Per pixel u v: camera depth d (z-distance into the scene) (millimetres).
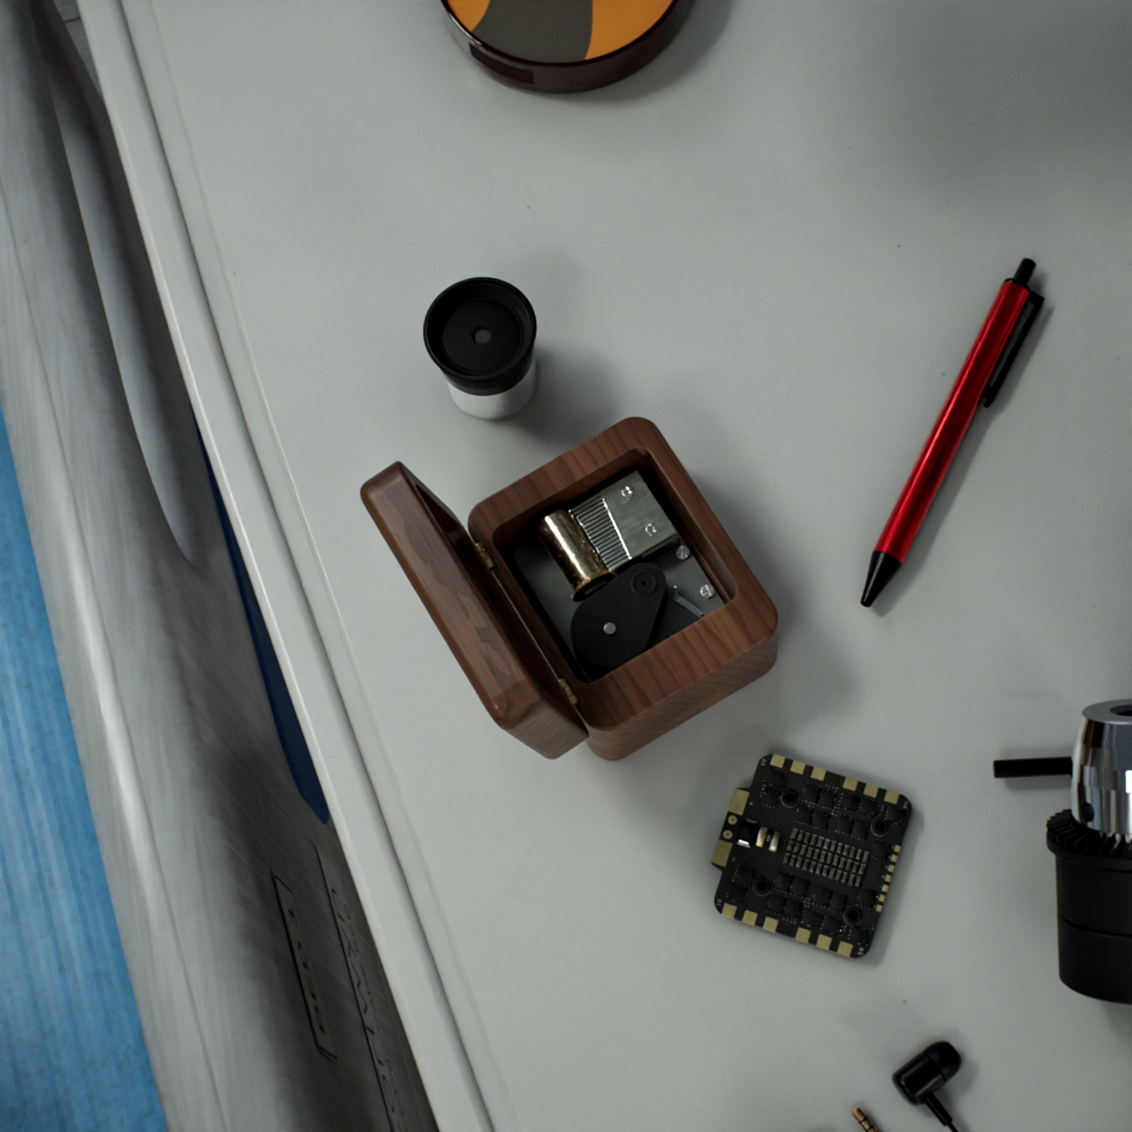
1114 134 820
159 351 1002
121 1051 1018
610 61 822
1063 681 757
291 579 786
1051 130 823
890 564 764
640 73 842
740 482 787
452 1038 732
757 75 838
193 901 741
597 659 736
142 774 757
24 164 854
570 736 699
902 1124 715
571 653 753
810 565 776
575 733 700
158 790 755
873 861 736
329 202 834
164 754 760
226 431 805
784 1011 729
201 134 846
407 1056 1122
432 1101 726
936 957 731
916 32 839
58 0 1936
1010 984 726
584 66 820
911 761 752
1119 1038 719
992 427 788
